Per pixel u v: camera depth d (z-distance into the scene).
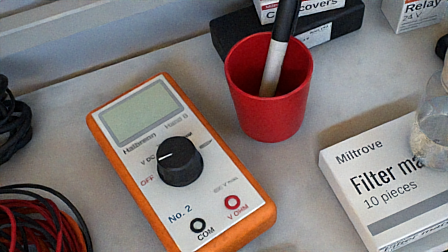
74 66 0.567
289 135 0.472
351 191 0.417
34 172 0.485
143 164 0.427
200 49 0.549
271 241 0.427
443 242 0.414
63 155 0.492
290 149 0.473
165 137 0.440
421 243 0.415
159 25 0.564
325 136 0.477
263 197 0.404
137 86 0.476
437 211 0.401
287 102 0.418
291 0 0.416
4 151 0.466
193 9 0.563
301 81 0.465
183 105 0.456
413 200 0.408
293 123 0.457
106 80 0.538
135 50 0.580
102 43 0.555
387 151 0.434
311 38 0.519
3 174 0.486
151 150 0.434
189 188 0.411
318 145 0.473
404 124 0.446
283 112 0.430
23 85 0.563
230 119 0.497
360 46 0.532
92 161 0.485
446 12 0.546
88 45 0.551
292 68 0.469
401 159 0.429
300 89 0.413
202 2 0.559
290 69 0.472
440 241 0.415
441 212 0.401
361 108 0.490
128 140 0.442
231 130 0.490
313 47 0.537
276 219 0.437
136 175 0.422
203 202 0.404
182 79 0.529
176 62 0.542
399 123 0.447
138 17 0.544
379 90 0.500
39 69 0.553
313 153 0.469
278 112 0.427
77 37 0.537
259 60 0.472
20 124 0.478
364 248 0.417
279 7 0.422
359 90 0.502
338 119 0.486
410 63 0.514
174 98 0.462
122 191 0.465
